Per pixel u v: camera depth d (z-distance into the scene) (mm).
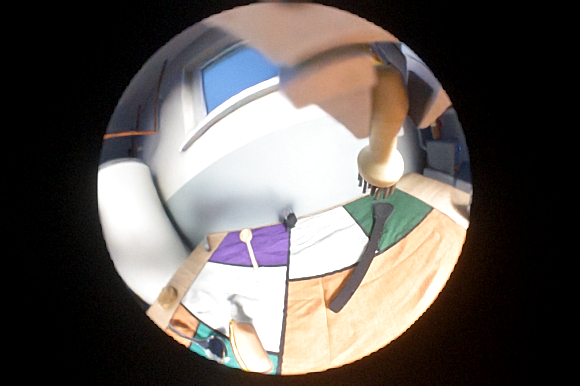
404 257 74
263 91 229
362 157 78
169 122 274
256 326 62
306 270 166
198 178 366
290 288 135
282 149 310
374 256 122
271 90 235
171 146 322
